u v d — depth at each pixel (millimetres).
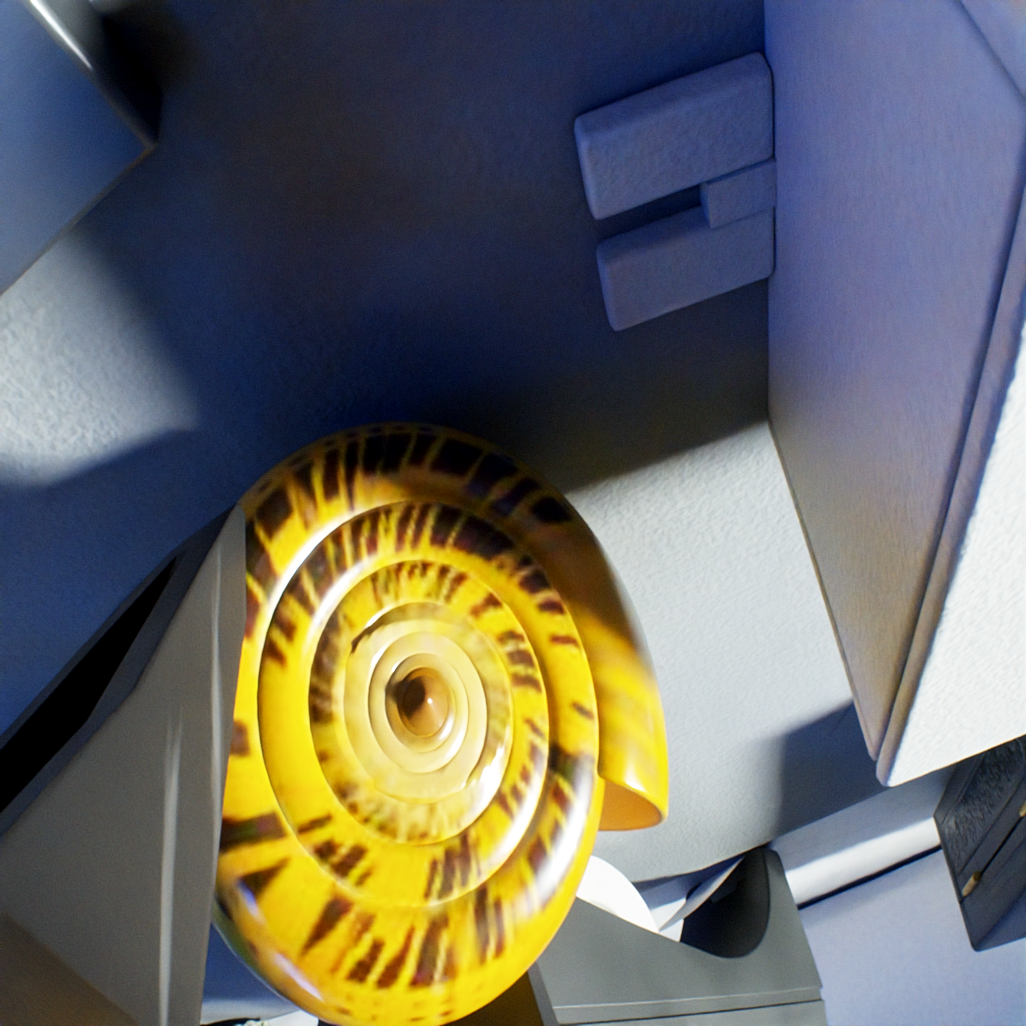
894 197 64
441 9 80
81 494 115
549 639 100
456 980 89
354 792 89
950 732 96
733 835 268
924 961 334
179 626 71
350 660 92
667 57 88
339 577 96
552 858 94
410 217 96
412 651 94
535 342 112
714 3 85
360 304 103
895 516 80
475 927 90
